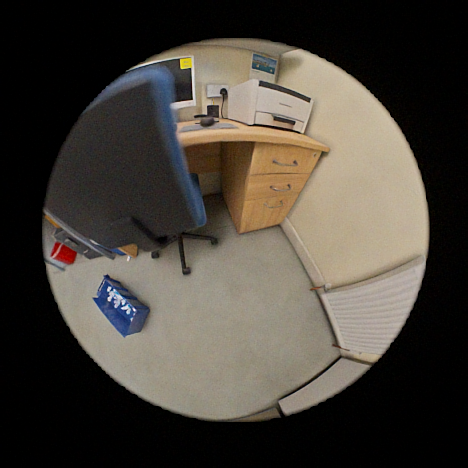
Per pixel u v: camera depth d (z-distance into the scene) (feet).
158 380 0.943
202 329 1.798
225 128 1.084
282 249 2.919
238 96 1.237
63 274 1.507
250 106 1.112
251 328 1.863
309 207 2.197
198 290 2.245
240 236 3.081
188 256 2.668
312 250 2.354
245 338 1.743
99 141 0.256
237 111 1.469
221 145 2.540
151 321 1.724
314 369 1.185
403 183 0.474
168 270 2.425
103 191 0.476
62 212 0.335
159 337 1.562
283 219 3.085
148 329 1.608
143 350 1.298
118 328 1.154
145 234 0.963
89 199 0.446
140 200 0.686
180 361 1.338
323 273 2.097
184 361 1.353
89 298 1.541
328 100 0.868
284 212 2.774
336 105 0.816
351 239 1.404
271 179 1.740
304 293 2.270
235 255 2.764
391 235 0.750
